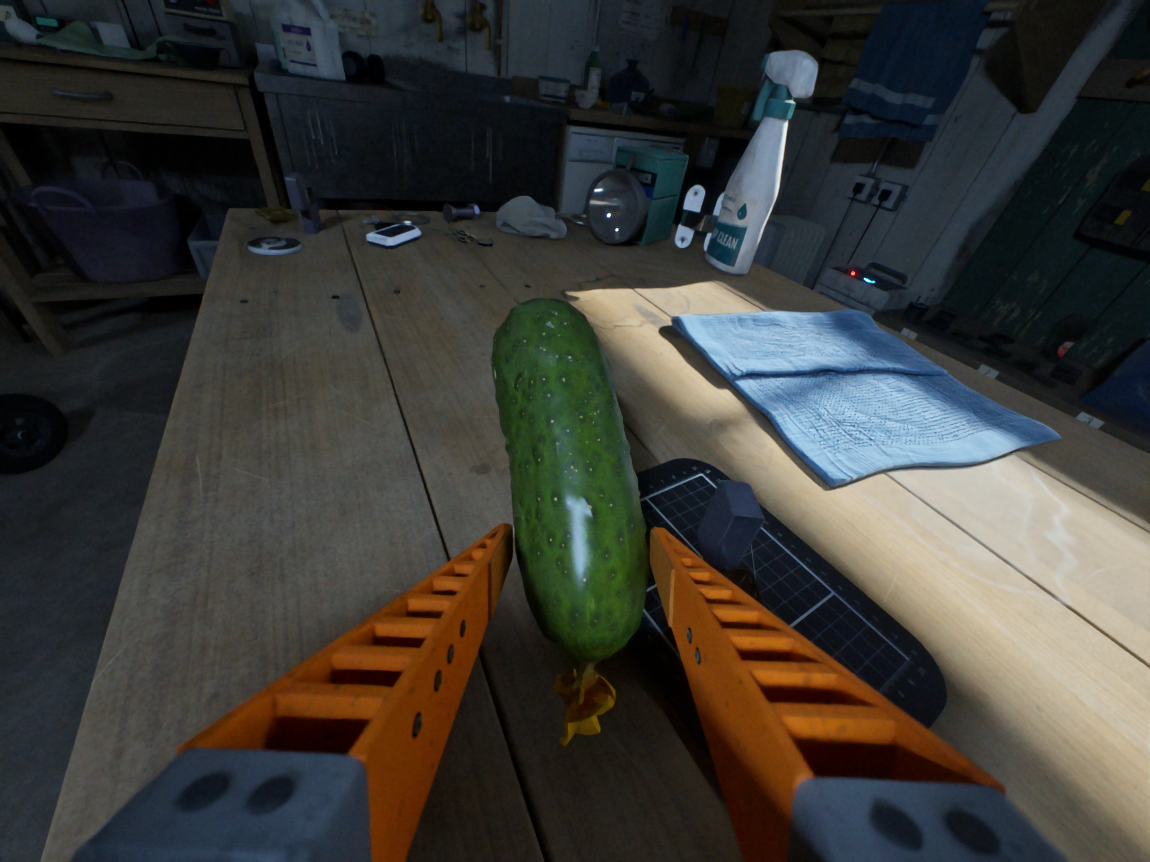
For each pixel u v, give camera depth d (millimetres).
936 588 254
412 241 608
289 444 280
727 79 2468
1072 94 1386
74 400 1425
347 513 244
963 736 193
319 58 1420
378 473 270
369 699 67
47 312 1543
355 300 448
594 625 138
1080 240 1416
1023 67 1309
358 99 1463
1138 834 172
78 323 1766
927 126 1438
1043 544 293
